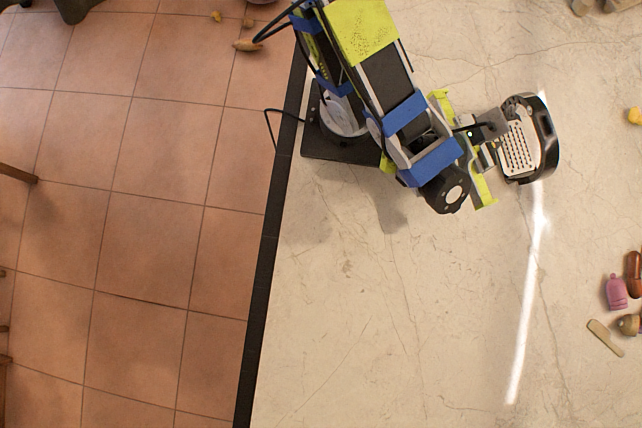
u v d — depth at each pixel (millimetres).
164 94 1653
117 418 1493
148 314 1545
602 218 808
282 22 1689
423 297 791
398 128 552
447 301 790
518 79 846
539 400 762
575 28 863
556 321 782
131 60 1673
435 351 778
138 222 1589
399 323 785
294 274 797
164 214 1592
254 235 1582
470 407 763
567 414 757
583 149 826
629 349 772
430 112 562
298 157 825
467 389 768
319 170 821
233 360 1524
